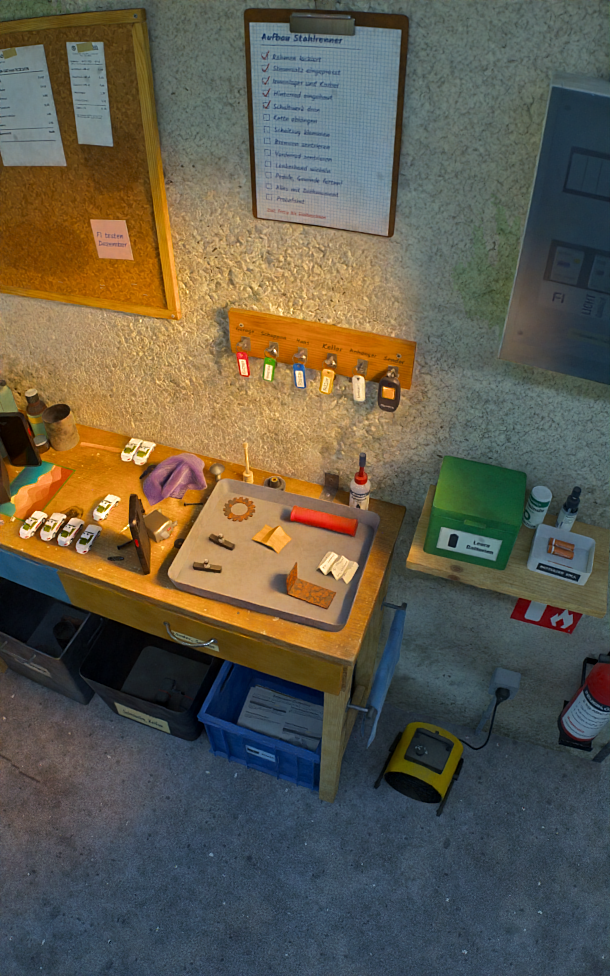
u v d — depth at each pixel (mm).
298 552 1237
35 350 1389
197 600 1163
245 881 1589
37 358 1404
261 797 1757
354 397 1122
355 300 1038
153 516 1265
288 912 1531
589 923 1470
